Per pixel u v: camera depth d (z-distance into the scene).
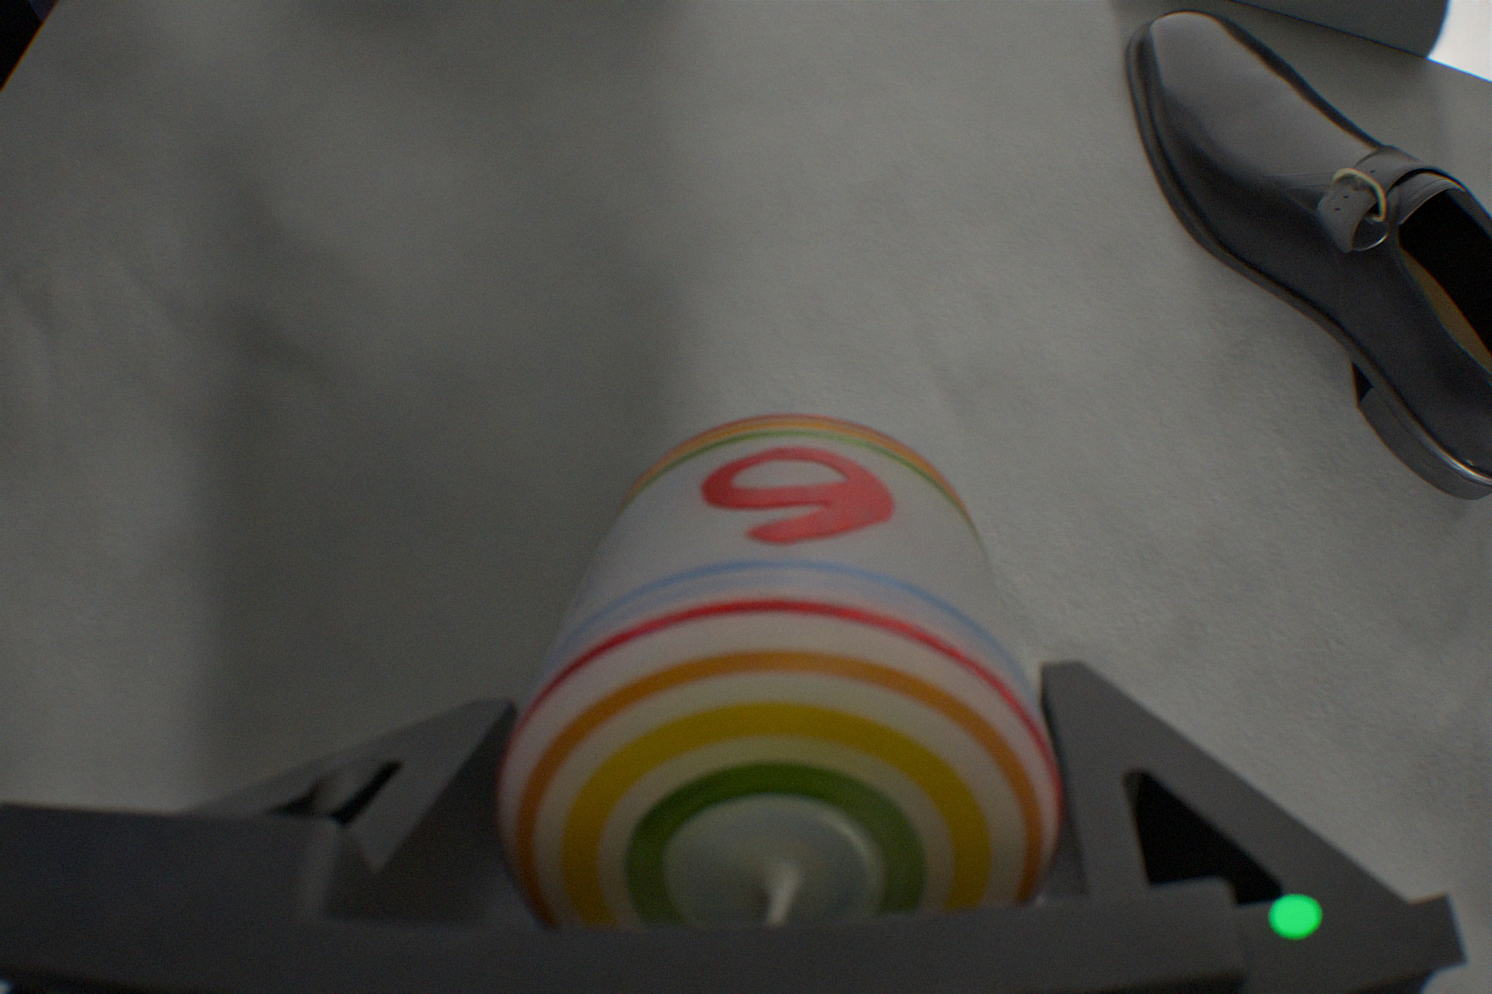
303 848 0.078
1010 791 0.098
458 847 0.103
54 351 0.532
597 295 0.530
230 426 0.514
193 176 0.563
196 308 0.536
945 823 0.098
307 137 0.568
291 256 0.543
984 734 0.097
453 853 0.102
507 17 0.591
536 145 0.560
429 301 0.532
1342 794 0.445
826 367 0.515
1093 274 0.529
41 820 0.081
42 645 0.481
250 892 0.075
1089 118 0.560
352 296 0.534
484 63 0.580
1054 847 0.103
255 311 0.534
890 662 0.096
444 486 0.501
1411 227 0.497
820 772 0.097
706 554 0.111
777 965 0.067
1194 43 0.528
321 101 0.576
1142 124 0.549
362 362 0.522
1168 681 0.465
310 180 0.558
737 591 0.101
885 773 0.097
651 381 0.515
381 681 0.474
